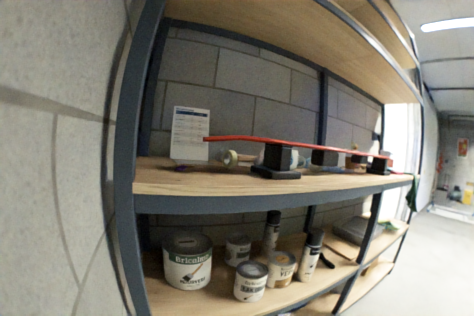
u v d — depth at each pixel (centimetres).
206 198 33.7
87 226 19.0
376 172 77.8
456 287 42.1
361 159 67.1
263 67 84.7
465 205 229.0
